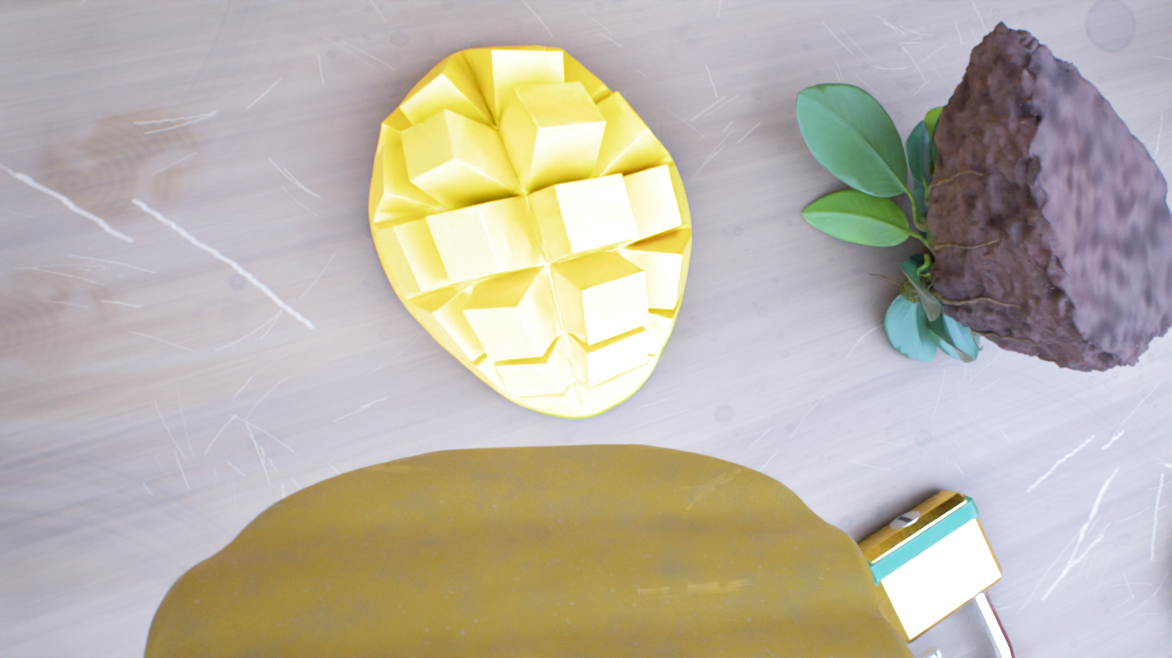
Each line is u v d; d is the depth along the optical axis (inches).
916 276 12.24
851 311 13.95
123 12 10.65
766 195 13.43
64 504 10.58
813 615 5.14
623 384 12.29
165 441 10.91
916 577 13.70
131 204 10.73
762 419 13.50
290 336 11.34
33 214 10.41
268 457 11.29
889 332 13.91
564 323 11.65
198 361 11.00
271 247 11.24
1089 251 11.14
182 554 11.00
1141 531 15.97
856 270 13.96
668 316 12.20
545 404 12.06
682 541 5.53
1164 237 12.08
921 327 14.01
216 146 11.01
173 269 10.89
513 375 11.58
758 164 13.38
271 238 11.24
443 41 11.86
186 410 10.97
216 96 11.00
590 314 11.10
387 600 4.85
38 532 10.50
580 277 11.15
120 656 10.81
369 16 11.55
